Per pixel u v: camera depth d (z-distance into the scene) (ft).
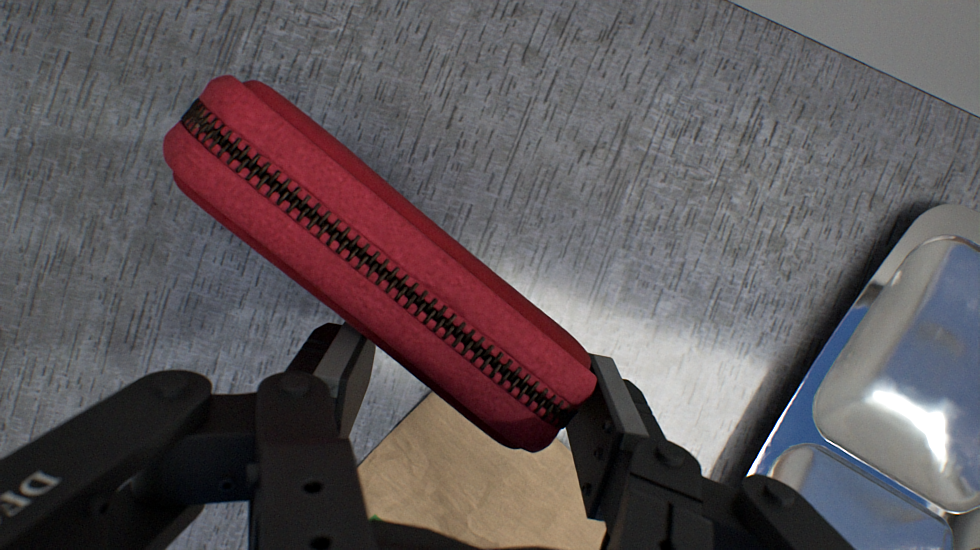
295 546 0.196
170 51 0.886
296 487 0.223
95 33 0.874
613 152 0.959
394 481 0.957
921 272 1.003
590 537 0.993
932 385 1.037
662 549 0.241
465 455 0.934
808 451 0.987
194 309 0.915
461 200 0.941
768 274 0.998
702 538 0.245
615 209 0.965
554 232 0.959
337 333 0.396
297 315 0.930
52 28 0.868
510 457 0.938
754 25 0.966
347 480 0.233
